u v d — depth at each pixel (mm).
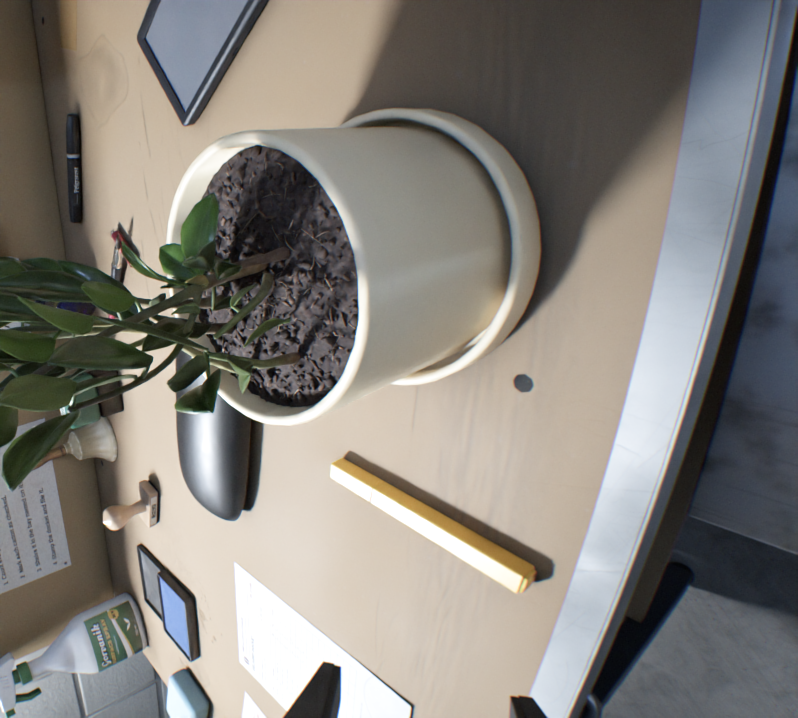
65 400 137
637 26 152
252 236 220
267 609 477
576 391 202
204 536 563
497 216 196
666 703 813
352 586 362
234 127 361
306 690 126
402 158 186
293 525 413
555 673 231
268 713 521
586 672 216
